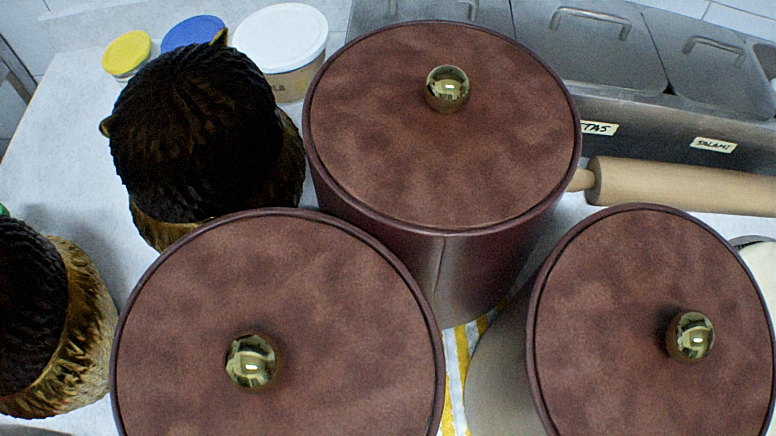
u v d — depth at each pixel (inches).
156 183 12.77
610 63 19.11
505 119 13.52
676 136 20.13
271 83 21.72
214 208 14.36
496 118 13.52
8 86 29.72
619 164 19.73
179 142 12.36
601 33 19.98
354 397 10.16
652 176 19.53
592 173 20.34
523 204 12.24
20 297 11.05
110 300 16.37
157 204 13.54
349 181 12.49
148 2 23.28
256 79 13.99
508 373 11.81
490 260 13.41
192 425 9.73
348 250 11.69
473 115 13.55
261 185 15.27
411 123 13.37
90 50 25.89
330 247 11.71
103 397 16.91
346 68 14.42
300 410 9.99
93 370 14.28
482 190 12.40
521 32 19.68
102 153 22.26
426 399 10.19
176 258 11.51
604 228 12.08
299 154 16.96
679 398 10.10
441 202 12.22
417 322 10.95
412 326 10.91
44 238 13.59
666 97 18.79
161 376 10.18
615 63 19.13
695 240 12.08
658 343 10.73
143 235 15.40
